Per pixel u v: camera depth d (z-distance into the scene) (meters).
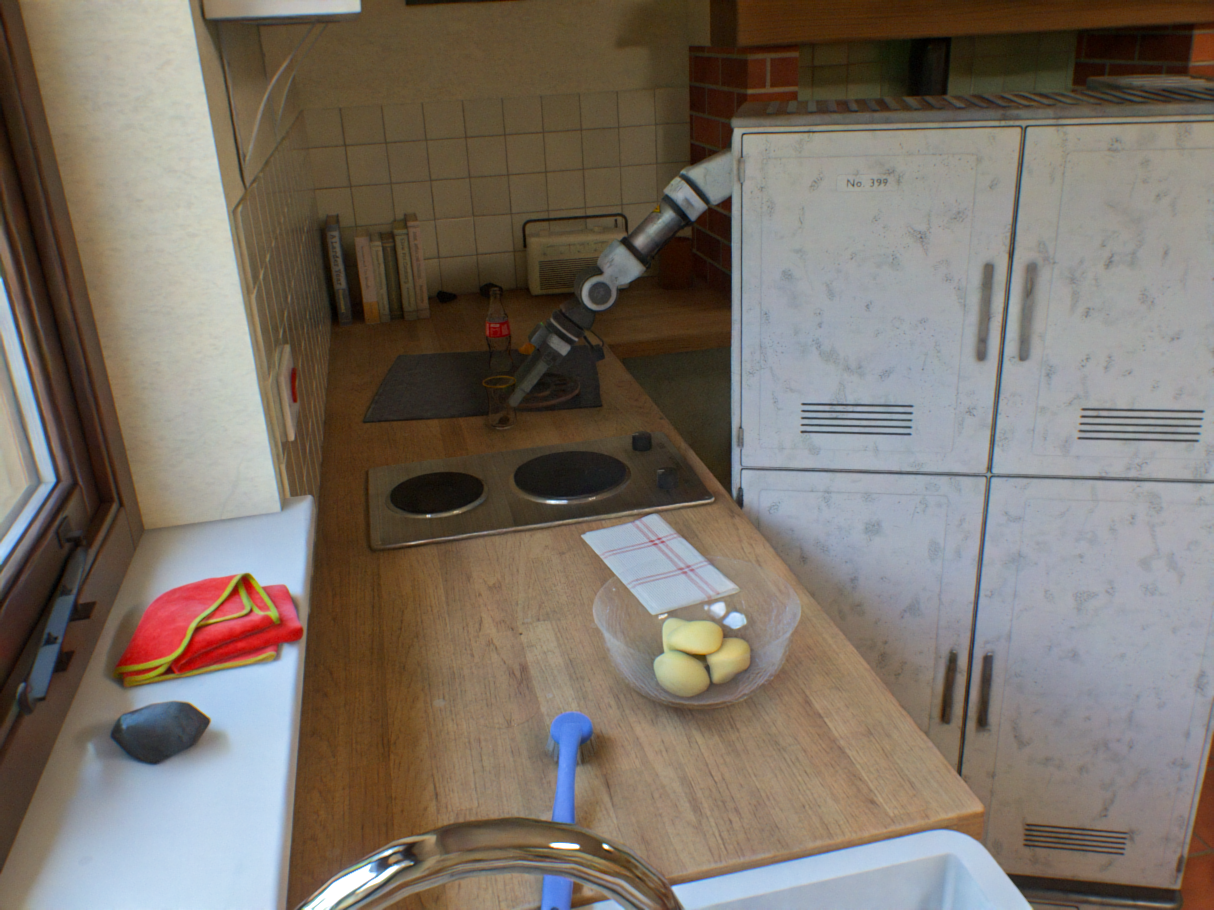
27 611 0.858
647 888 0.470
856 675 1.144
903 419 1.522
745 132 1.414
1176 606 1.558
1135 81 1.727
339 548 1.481
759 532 1.471
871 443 1.545
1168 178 1.340
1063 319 1.429
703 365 2.483
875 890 0.909
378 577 1.397
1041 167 1.362
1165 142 1.326
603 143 2.810
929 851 0.914
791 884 0.886
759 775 1.000
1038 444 1.501
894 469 1.555
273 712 0.853
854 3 2.340
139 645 0.915
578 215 2.865
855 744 1.036
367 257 2.558
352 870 0.441
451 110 2.692
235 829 0.728
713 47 2.584
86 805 0.758
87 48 1.003
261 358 1.185
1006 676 1.652
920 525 1.580
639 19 2.725
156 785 0.775
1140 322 1.413
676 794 0.981
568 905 0.850
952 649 1.652
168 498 1.178
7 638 0.811
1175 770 1.663
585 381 2.110
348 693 1.154
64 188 1.041
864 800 0.962
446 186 2.757
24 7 0.979
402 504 1.568
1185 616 1.562
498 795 0.990
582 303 1.820
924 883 0.920
